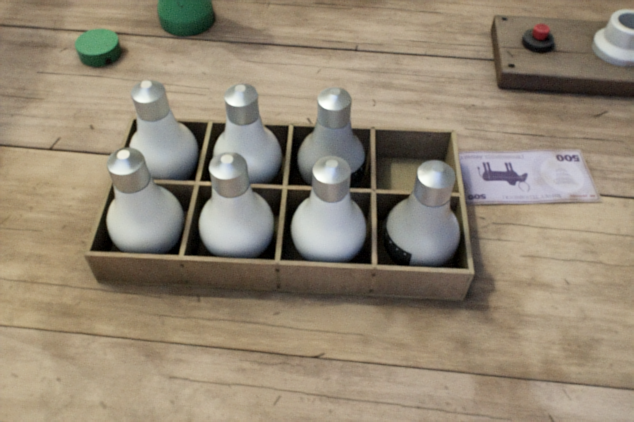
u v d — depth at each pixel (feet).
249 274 1.510
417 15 2.312
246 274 1.511
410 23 2.281
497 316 1.533
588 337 1.499
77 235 1.679
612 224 1.711
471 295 1.569
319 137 1.580
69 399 1.398
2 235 1.678
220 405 1.391
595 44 2.056
